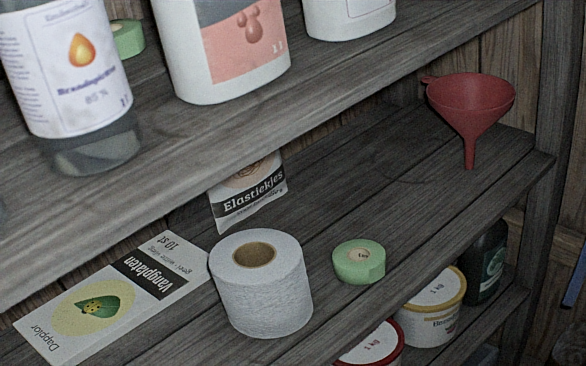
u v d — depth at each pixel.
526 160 0.954
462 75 0.913
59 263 0.379
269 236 0.710
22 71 0.389
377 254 0.777
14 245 0.390
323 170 0.988
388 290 0.762
